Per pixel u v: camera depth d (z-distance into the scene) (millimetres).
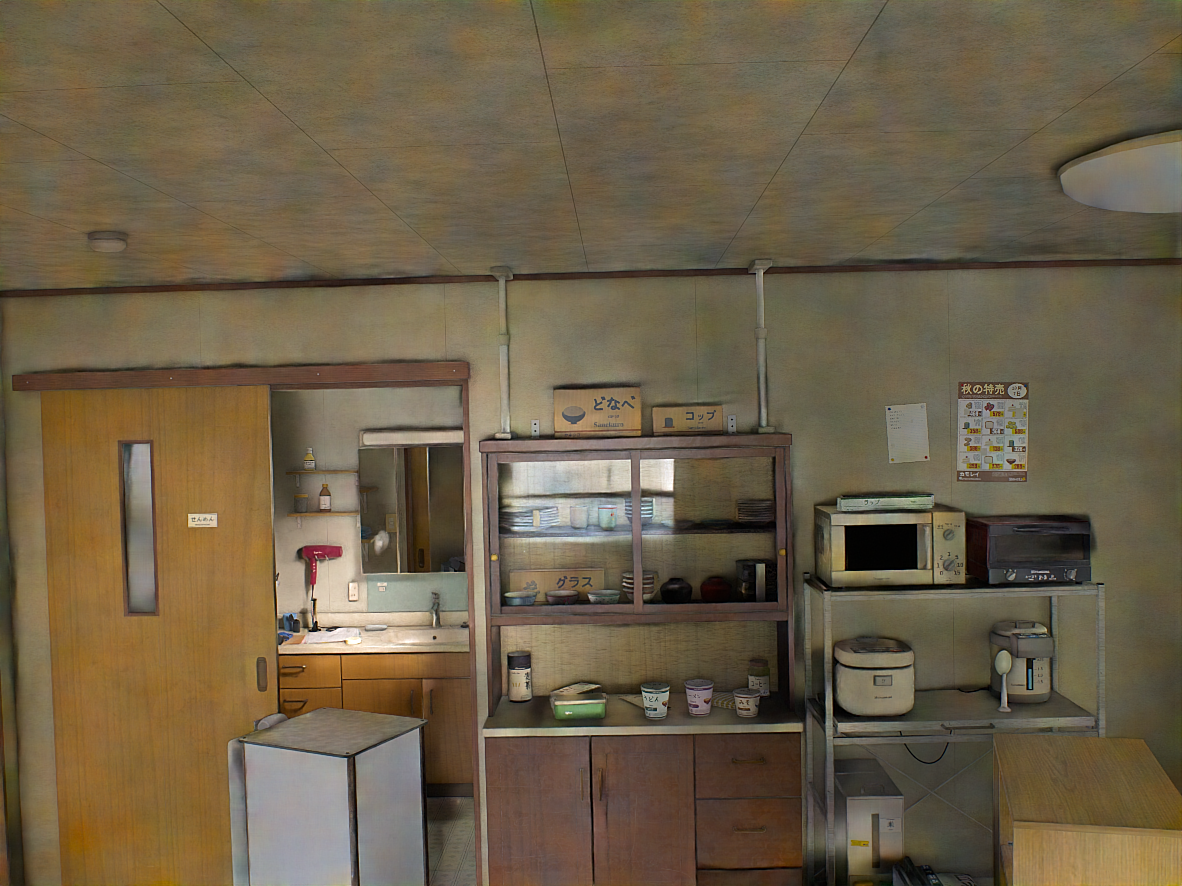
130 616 4173
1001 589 3673
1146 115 2024
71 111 1836
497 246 3450
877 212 2999
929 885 2435
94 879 4201
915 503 3781
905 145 2234
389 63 1643
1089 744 3497
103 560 4172
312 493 6025
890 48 1625
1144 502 4095
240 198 2602
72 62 1588
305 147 2135
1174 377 4082
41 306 4204
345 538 6025
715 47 1607
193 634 4167
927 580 3701
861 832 3711
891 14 1483
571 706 3817
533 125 2020
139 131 1978
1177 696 4107
